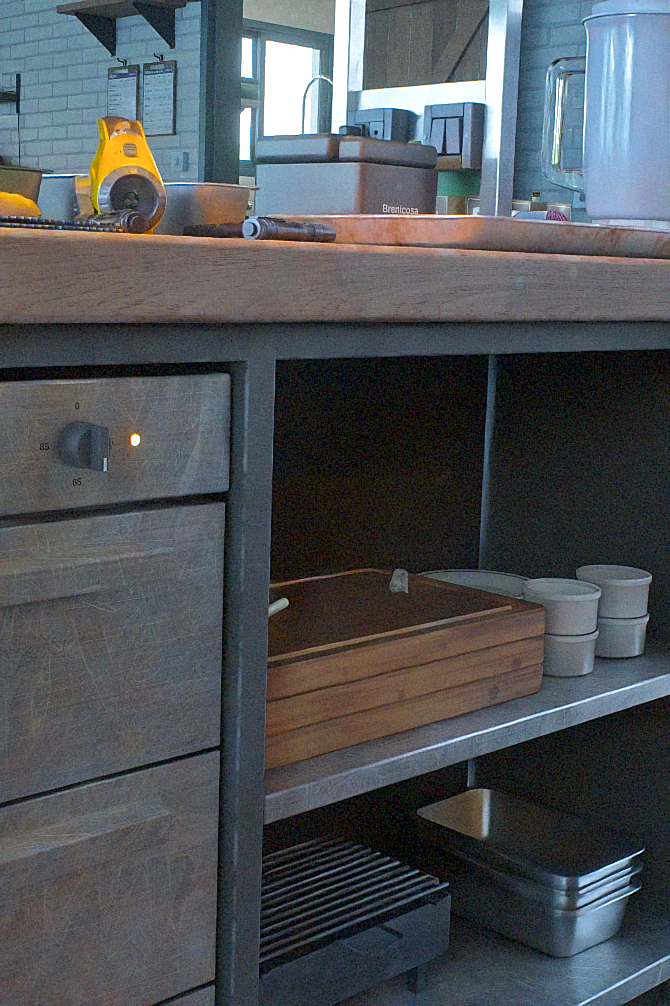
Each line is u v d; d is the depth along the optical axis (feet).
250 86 21.431
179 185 5.139
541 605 4.829
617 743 5.882
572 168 15.999
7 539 3.205
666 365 5.557
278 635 4.323
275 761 4.022
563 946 5.337
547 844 5.860
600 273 4.364
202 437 3.550
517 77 5.816
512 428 6.126
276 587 4.960
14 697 3.277
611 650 5.308
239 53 20.633
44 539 3.273
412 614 4.642
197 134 20.532
